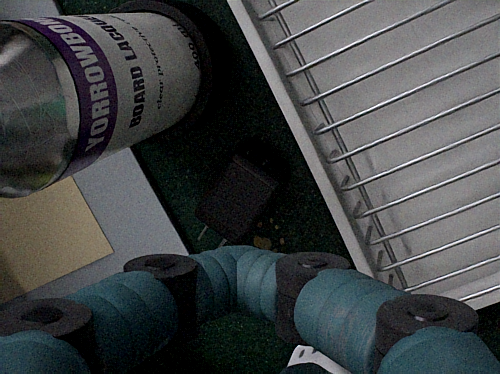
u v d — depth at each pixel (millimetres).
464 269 276
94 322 95
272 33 300
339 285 107
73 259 380
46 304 96
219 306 122
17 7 340
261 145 323
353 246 306
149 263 120
